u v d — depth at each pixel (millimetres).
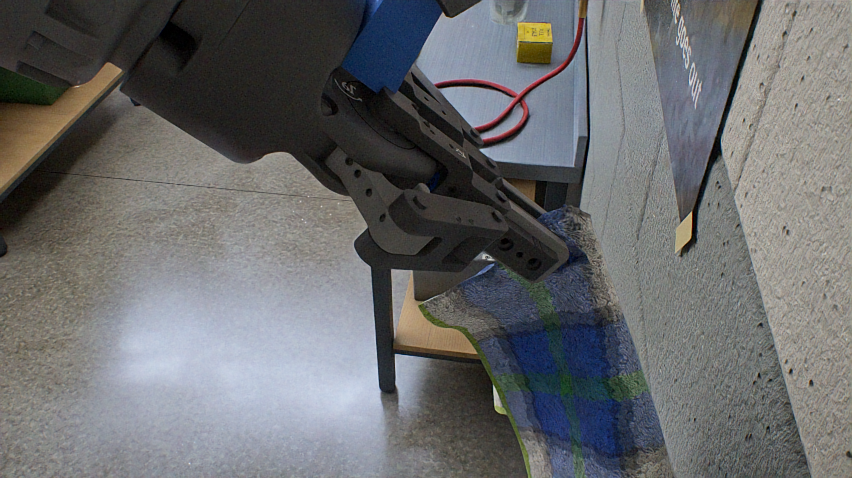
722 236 418
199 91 211
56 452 1819
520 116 1515
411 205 212
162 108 221
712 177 454
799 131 317
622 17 1031
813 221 292
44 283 2291
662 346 548
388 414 1903
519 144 1433
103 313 2189
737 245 392
